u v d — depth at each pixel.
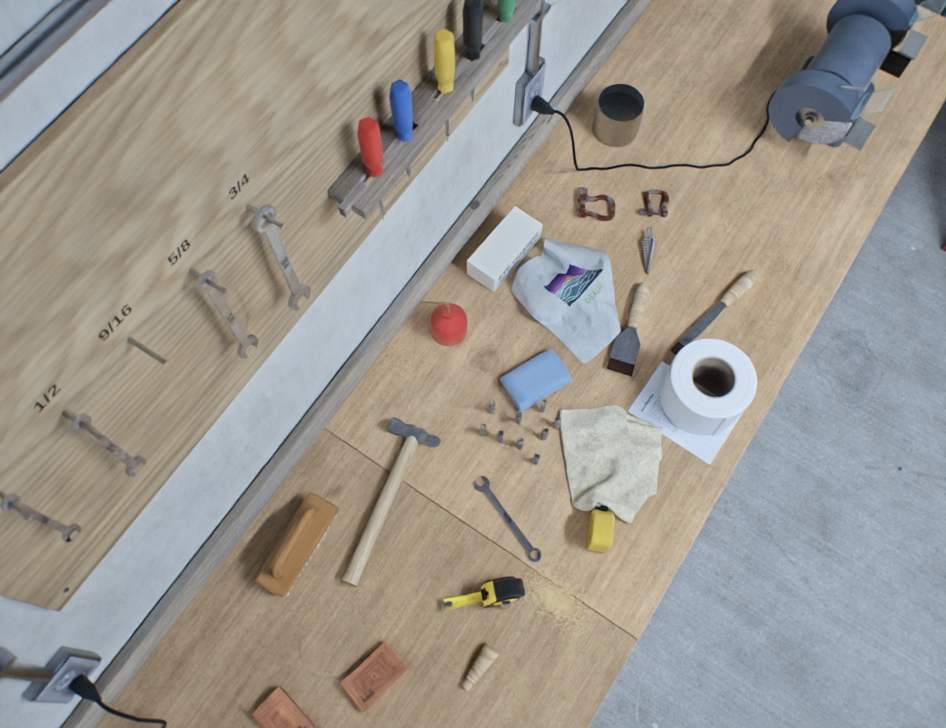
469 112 1.510
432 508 1.601
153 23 0.764
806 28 2.033
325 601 1.538
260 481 1.541
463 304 1.762
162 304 0.971
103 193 0.793
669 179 1.874
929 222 2.866
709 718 2.288
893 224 2.864
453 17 1.215
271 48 0.894
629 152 1.902
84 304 0.854
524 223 1.771
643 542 1.574
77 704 1.408
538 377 1.668
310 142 1.061
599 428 1.637
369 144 1.098
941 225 2.862
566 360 1.713
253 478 1.548
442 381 1.698
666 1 2.068
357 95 1.099
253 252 1.083
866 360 2.678
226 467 1.418
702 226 1.829
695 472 1.624
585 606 1.532
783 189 1.863
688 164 1.881
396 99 1.108
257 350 1.240
